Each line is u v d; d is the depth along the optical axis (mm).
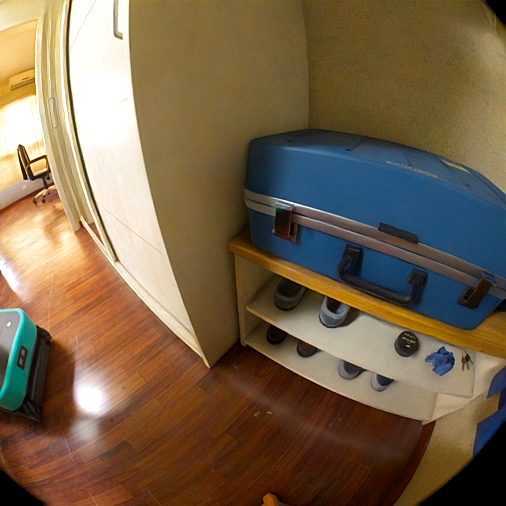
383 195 212
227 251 494
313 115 647
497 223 99
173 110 274
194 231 389
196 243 402
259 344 652
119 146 402
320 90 583
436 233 173
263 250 406
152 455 322
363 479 159
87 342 681
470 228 134
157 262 539
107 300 908
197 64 271
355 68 464
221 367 633
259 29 337
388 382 378
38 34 611
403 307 249
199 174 357
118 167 454
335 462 261
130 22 163
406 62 337
